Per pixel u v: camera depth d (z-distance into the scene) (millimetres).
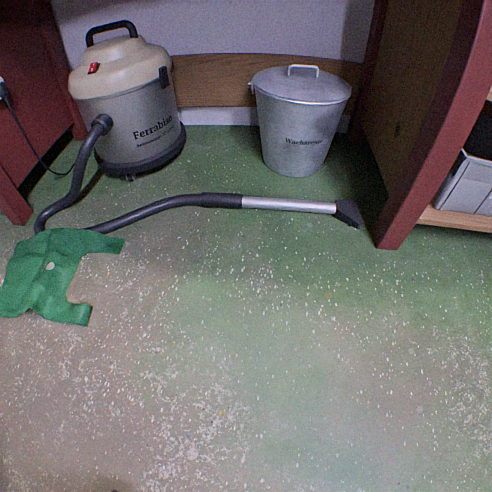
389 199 594
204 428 438
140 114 652
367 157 904
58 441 396
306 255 660
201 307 583
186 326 558
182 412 455
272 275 629
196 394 476
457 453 365
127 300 591
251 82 705
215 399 471
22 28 507
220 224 720
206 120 1017
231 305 586
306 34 709
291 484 375
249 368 506
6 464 332
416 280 612
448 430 400
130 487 362
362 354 515
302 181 819
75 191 689
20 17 473
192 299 595
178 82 849
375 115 721
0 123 572
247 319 567
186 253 667
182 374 498
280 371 502
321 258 655
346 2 598
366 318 561
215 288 610
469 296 577
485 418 396
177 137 821
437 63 375
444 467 354
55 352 509
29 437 388
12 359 487
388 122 632
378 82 677
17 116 634
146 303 588
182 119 1018
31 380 465
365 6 596
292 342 536
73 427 419
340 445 413
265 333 548
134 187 817
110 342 532
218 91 873
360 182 821
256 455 409
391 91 597
